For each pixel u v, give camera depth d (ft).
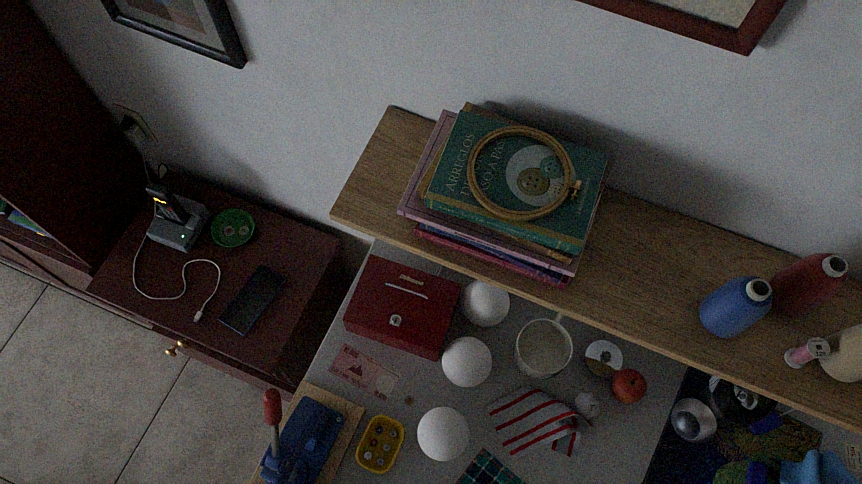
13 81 3.975
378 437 4.190
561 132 2.871
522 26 2.418
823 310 2.837
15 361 7.006
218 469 6.599
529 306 4.553
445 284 4.335
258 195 5.159
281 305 4.809
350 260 5.625
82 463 6.609
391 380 4.338
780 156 2.455
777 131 2.354
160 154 5.268
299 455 3.724
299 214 5.151
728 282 2.597
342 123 3.604
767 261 2.924
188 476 6.571
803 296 2.637
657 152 2.723
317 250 4.985
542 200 2.584
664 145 2.667
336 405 4.207
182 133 4.689
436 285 4.331
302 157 4.204
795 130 2.316
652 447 4.192
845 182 2.436
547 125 2.868
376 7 2.659
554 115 2.789
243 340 4.703
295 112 3.717
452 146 2.677
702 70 2.252
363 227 2.968
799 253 2.927
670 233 2.972
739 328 2.631
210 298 4.815
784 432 4.235
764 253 2.939
